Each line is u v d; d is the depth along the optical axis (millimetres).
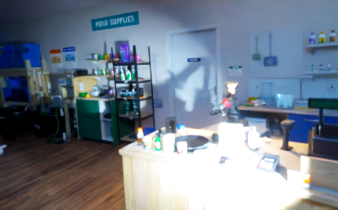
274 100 3140
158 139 1562
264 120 2832
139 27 4203
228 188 1257
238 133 1442
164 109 4155
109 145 4238
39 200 2674
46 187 2931
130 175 1636
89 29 4883
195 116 3927
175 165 1389
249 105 2833
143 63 3991
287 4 2947
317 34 2827
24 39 6170
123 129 4375
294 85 3013
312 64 2891
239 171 1235
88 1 4418
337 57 2759
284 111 2560
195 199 1378
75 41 5163
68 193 2753
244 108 2782
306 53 2908
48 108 5652
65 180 3063
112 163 3472
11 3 4493
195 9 3591
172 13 3811
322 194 1020
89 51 4976
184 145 1451
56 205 2546
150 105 4312
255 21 3163
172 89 4042
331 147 1139
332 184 1052
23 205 2625
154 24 4024
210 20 3488
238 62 3349
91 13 4788
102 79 4889
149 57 4135
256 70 3218
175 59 3987
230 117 2087
